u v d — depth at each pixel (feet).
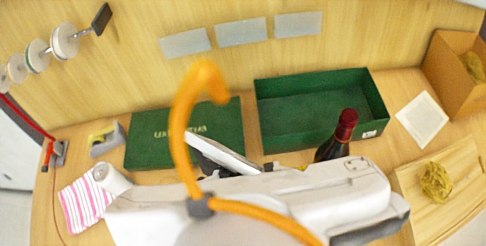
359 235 0.344
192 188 0.317
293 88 2.412
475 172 1.303
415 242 1.191
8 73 1.444
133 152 2.275
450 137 1.878
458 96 1.762
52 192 2.245
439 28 1.955
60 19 1.580
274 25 1.995
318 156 1.549
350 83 2.384
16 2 1.241
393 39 2.142
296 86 2.390
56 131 2.794
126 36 1.899
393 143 2.017
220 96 0.248
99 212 1.981
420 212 1.323
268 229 0.281
